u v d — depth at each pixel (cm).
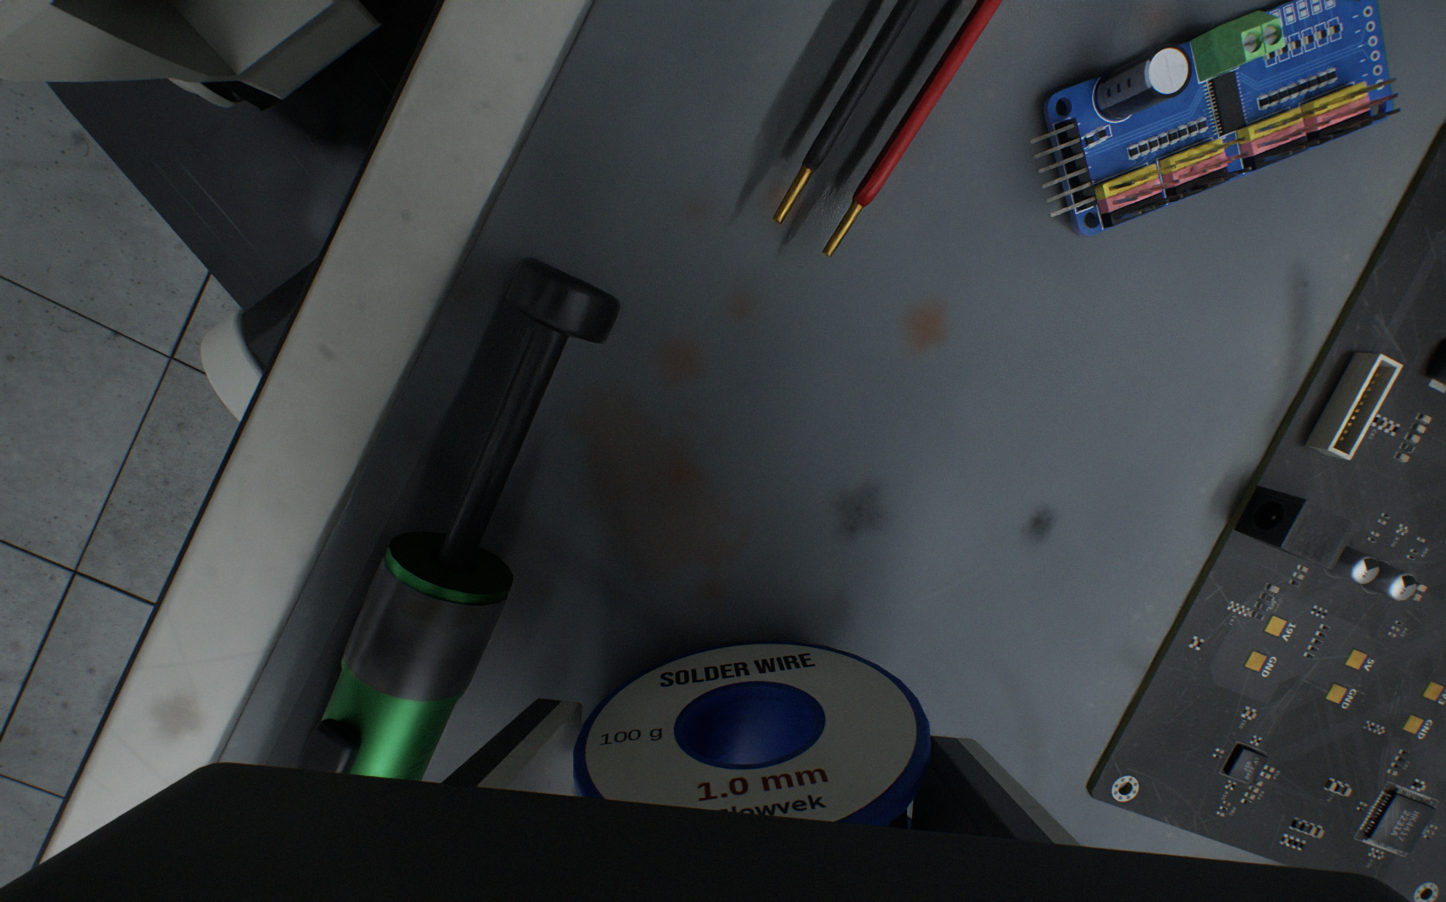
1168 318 13.6
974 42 11.2
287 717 13.2
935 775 10.3
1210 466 14.3
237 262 67.6
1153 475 14.2
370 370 12.5
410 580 11.0
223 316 84.0
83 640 89.2
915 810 11.2
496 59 11.8
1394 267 13.7
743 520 13.5
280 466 12.6
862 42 12.1
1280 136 12.4
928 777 10.6
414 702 11.4
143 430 85.4
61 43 33.2
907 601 14.1
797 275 12.7
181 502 87.4
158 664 13.1
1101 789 15.2
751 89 12.1
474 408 12.6
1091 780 15.3
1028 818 8.3
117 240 81.4
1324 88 12.7
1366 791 16.0
